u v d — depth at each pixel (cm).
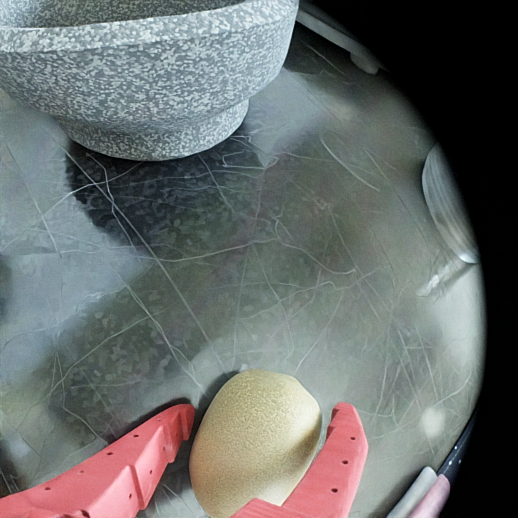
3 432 14.9
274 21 5.5
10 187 16.4
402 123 11.4
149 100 8.6
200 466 9.3
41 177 16.0
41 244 15.5
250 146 13.7
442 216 9.7
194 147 13.2
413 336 10.8
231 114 12.3
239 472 8.2
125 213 14.8
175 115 9.4
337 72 12.7
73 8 12.1
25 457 14.5
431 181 9.7
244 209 13.5
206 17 5.6
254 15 5.5
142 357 13.9
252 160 13.7
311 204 12.8
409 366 10.7
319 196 12.7
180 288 13.8
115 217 14.9
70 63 7.3
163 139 12.8
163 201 14.4
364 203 12.1
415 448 10.0
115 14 12.7
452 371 9.8
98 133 13.5
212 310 13.4
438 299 10.5
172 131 12.4
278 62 7.9
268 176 13.4
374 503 10.3
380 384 11.1
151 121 9.8
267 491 7.9
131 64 7.1
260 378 9.3
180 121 10.3
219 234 13.7
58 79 8.2
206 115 10.1
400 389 10.8
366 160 12.1
